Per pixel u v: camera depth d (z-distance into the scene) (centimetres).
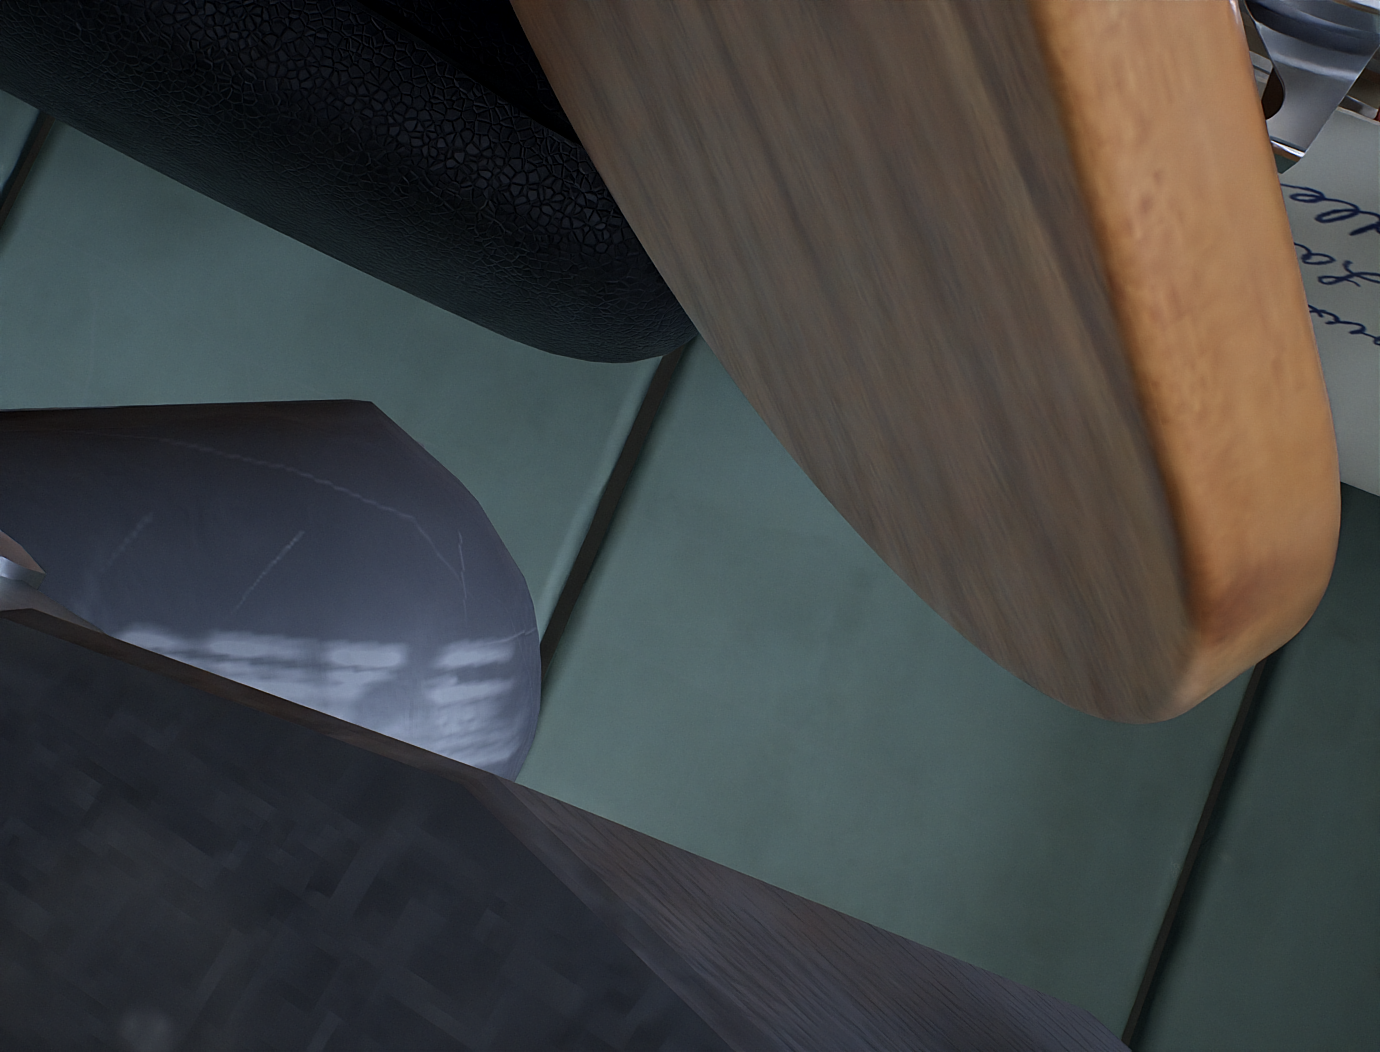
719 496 53.4
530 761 52.0
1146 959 52.4
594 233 44.7
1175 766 53.2
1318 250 45.4
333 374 53.2
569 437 53.4
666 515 53.2
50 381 52.6
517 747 9.6
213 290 53.3
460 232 44.9
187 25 43.8
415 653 9.2
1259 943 52.6
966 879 52.3
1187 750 53.3
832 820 52.3
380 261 46.8
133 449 9.2
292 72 43.9
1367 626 54.2
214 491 9.2
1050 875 52.5
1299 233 45.2
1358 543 54.5
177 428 9.3
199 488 9.2
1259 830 53.1
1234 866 52.9
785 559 53.3
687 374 53.9
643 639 52.7
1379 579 54.4
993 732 53.0
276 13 43.8
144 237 53.4
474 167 44.3
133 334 52.9
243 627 9.0
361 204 45.1
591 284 45.1
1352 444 50.9
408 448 9.6
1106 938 52.4
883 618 53.2
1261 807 53.2
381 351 53.4
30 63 45.3
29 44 44.7
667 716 52.4
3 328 52.7
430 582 9.3
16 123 53.6
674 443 53.6
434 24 44.2
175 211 53.5
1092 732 53.2
